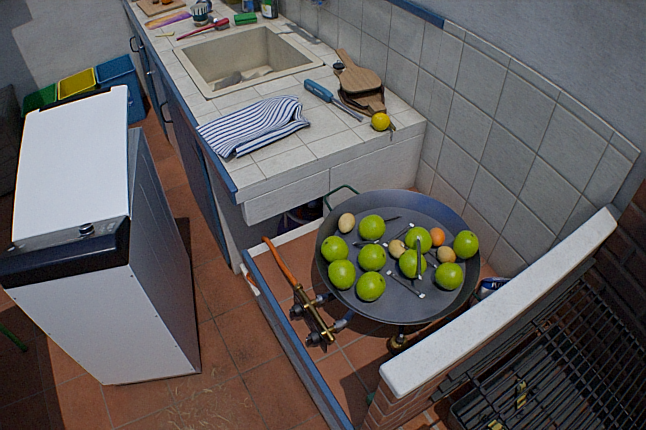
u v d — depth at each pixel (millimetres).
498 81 891
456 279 923
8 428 1381
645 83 550
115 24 2514
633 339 677
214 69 1726
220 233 1722
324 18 1478
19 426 1397
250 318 1792
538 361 884
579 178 780
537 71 784
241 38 1684
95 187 1075
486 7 827
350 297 972
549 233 923
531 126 856
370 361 1015
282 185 1093
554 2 657
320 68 1419
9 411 1436
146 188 1318
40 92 2489
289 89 1325
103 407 1501
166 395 1553
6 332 1504
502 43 838
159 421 1478
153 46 1634
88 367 1316
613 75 610
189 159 1712
